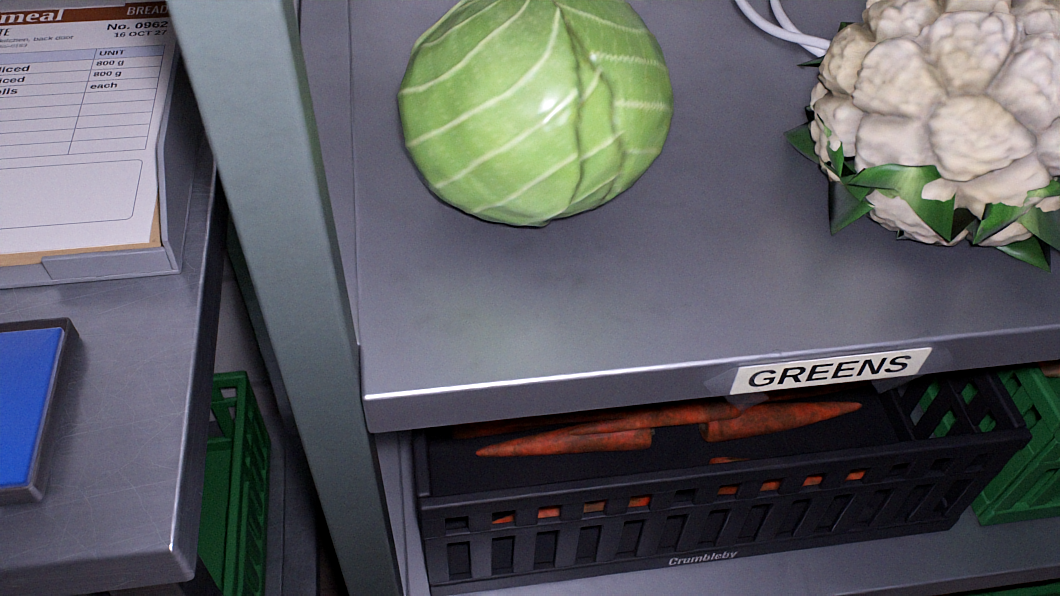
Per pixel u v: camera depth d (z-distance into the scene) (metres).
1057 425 0.716
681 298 0.501
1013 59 0.461
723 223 0.541
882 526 0.799
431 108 0.453
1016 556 0.817
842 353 0.485
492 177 0.451
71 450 0.472
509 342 0.477
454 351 0.472
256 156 0.325
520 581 0.769
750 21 0.683
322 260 0.371
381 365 0.465
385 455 0.862
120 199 0.581
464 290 0.500
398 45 0.648
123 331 0.524
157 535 0.443
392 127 0.588
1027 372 0.745
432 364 0.466
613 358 0.473
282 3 0.284
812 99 0.553
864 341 0.486
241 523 1.029
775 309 0.498
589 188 0.464
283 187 0.338
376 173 0.559
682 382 0.483
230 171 0.328
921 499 0.772
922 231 0.505
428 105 0.454
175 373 0.506
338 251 0.405
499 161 0.442
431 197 0.547
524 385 0.463
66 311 0.532
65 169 0.598
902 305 0.503
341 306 0.398
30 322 0.506
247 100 0.306
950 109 0.461
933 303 0.505
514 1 0.446
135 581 0.458
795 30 0.663
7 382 0.482
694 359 0.474
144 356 0.513
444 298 0.496
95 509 0.451
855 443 0.880
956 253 0.531
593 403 0.486
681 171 0.570
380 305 0.491
